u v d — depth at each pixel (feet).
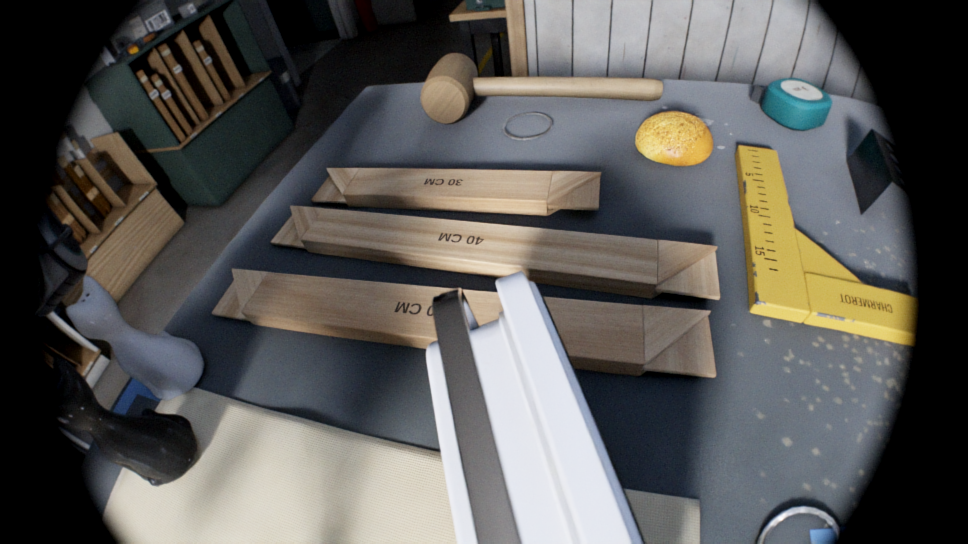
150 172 6.712
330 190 1.361
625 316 0.830
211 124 6.534
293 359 0.959
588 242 0.981
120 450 0.666
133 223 5.901
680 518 0.621
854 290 0.786
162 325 5.246
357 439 0.801
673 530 0.611
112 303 0.762
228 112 6.840
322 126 8.383
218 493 0.757
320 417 0.849
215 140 6.672
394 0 12.155
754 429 0.693
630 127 1.389
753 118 1.335
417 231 1.105
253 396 0.906
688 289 0.867
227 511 0.729
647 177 1.198
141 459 0.697
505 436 0.438
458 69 1.476
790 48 3.370
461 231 1.078
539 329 0.424
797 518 0.579
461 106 1.479
